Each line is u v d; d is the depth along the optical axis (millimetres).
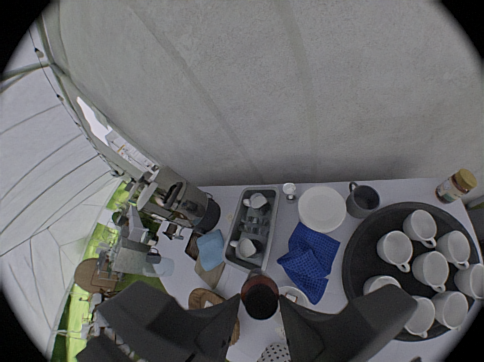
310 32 101
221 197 611
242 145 494
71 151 651
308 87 215
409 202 141
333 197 264
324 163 429
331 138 317
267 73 219
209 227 489
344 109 220
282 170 573
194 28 125
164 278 441
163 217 324
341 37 84
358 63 111
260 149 485
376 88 130
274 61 187
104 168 2422
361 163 343
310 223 257
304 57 154
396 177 294
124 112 410
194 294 296
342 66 135
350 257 194
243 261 339
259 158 540
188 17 96
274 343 130
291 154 458
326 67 154
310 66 168
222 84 270
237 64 211
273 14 89
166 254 555
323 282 195
